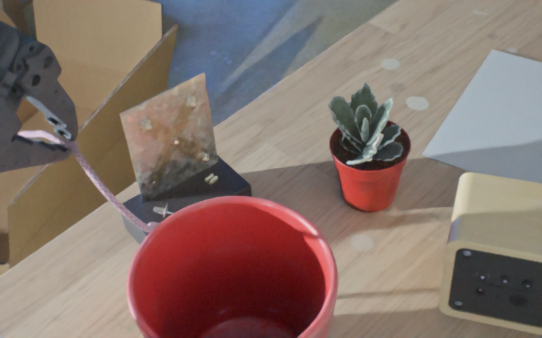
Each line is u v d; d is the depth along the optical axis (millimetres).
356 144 521
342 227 538
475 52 671
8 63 327
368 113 510
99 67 1936
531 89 629
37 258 535
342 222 541
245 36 2290
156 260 419
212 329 475
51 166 1438
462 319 479
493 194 454
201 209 429
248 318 478
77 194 1645
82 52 1940
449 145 588
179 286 442
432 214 541
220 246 446
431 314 483
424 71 656
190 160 540
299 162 587
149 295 412
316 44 2239
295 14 2356
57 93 384
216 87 2126
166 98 495
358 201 538
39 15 1952
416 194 556
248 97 2086
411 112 620
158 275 423
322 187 567
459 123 605
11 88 341
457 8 720
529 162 570
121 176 1787
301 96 643
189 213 427
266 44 2255
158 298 424
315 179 573
